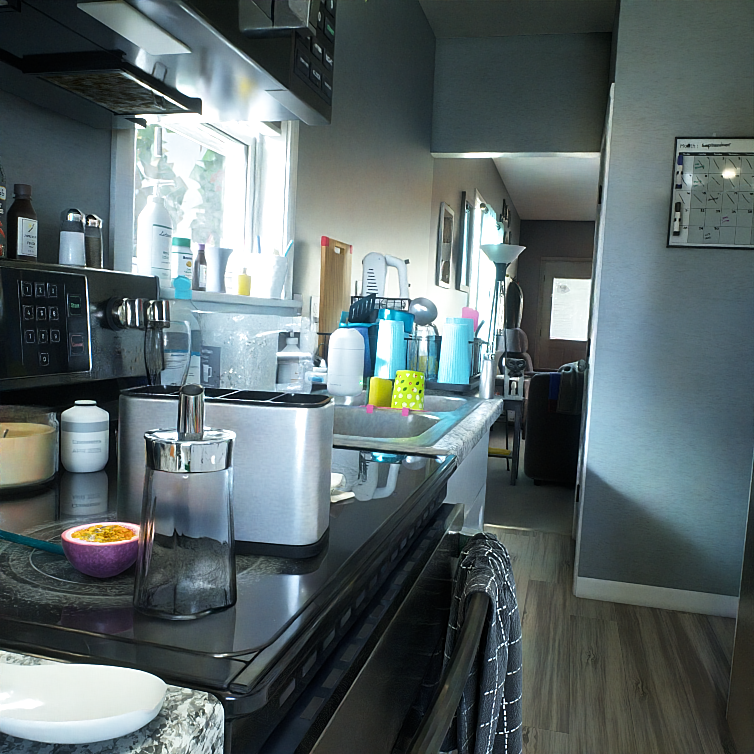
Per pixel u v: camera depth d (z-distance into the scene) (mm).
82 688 377
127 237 1326
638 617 2855
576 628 2722
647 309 2904
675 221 2833
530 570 3347
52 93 1030
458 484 1478
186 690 392
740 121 2771
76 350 1012
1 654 419
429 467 1019
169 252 1487
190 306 1565
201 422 495
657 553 2960
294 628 472
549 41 3781
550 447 4996
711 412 2871
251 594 528
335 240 2284
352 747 557
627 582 2998
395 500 824
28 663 410
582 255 10360
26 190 989
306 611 500
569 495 4885
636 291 2910
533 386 5015
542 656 2477
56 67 917
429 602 863
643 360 2922
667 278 2877
